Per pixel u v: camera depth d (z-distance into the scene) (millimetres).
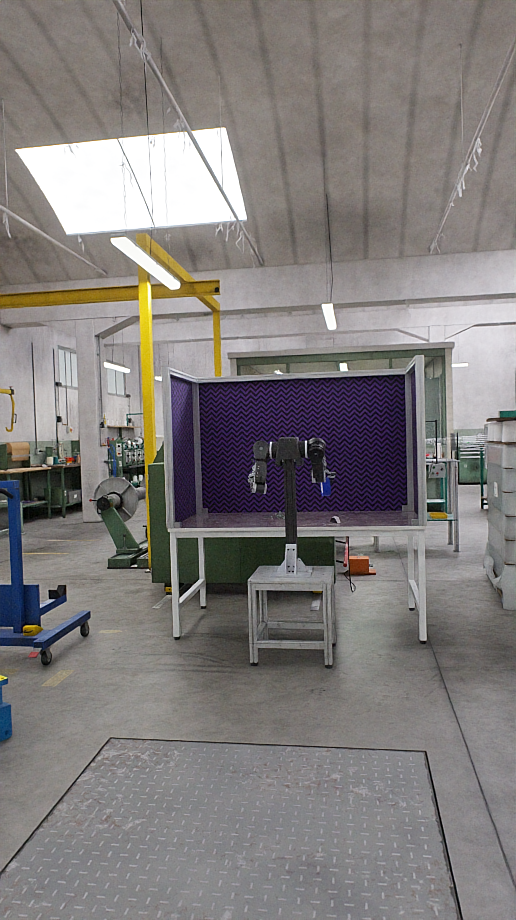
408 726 2763
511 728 2716
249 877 1845
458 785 2290
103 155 7960
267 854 1944
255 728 2787
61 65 6579
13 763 2544
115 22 6013
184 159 7989
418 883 1800
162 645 3953
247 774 2410
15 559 3730
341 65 6587
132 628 4331
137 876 1863
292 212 8701
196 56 6467
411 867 1867
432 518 6825
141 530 9062
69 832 2084
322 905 1726
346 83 6823
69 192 8574
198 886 1814
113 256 9566
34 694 3239
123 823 2124
